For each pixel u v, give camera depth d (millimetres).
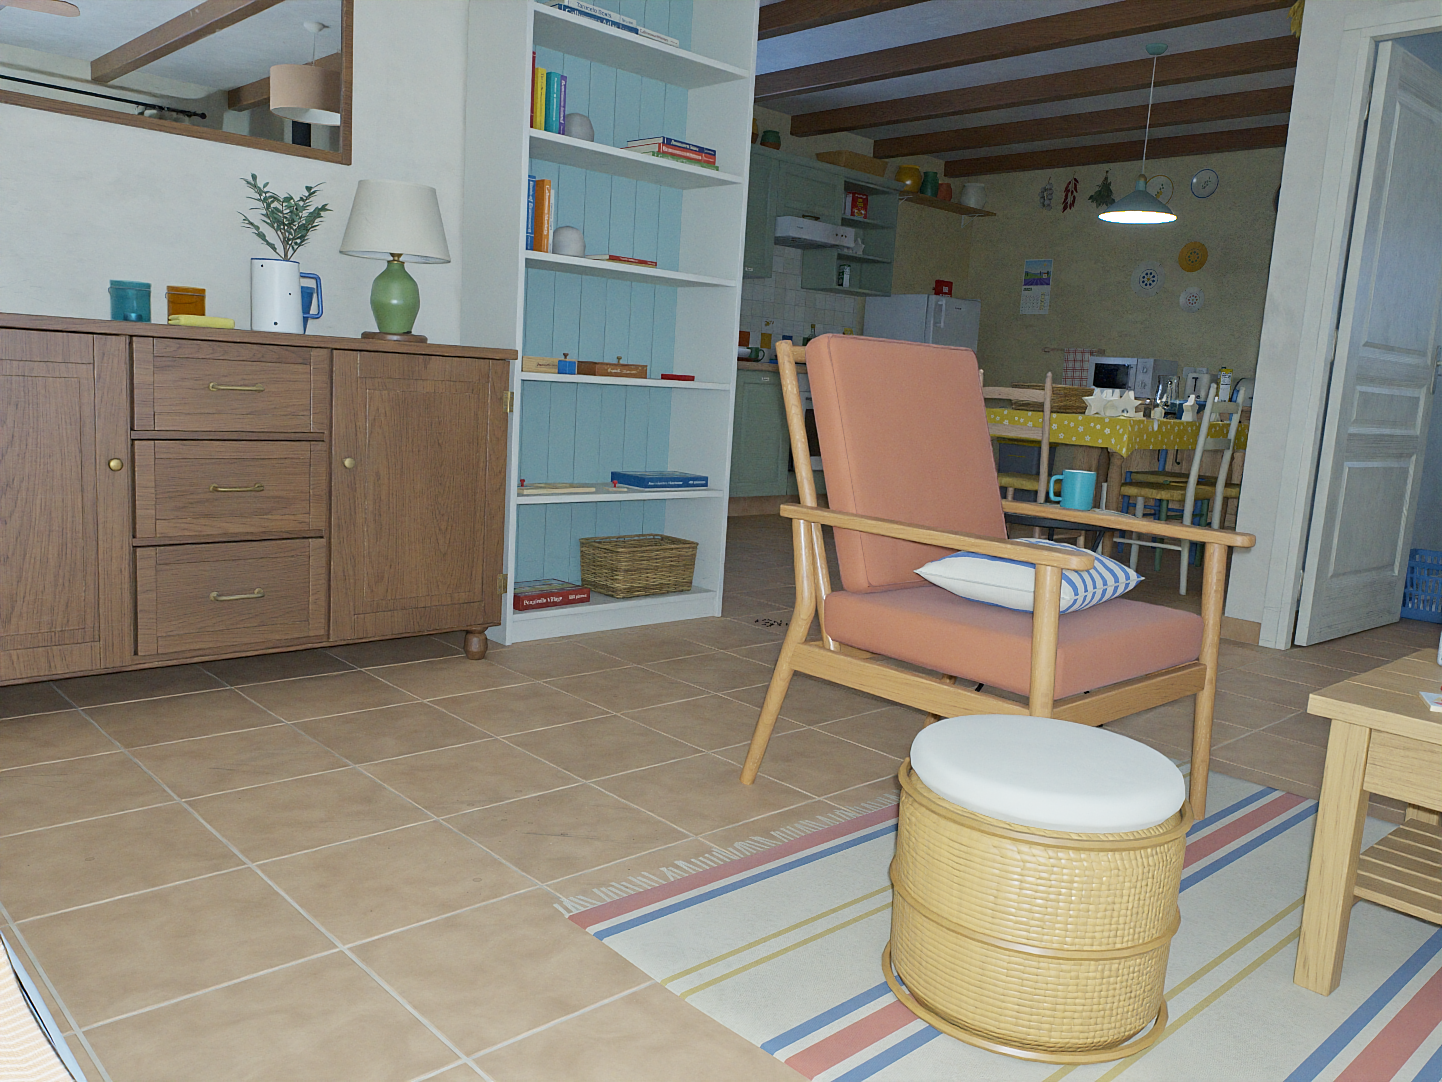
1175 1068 1431
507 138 3188
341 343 2709
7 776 2134
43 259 2673
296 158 3037
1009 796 1399
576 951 1631
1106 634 1982
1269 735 2933
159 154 2808
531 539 3715
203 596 2598
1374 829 2303
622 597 3680
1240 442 5753
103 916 1643
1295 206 3875
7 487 2296
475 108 3297
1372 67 4045
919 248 8425
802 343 7711
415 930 1661
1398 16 3608
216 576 2611
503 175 3213
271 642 2738
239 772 2228
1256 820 2311
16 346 2267
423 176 3291
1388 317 4083
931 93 6539
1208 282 7539
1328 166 3782
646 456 3997
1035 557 1797
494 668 3097
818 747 2606
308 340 2654
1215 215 7480
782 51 5897
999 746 1524
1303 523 3931
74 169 2688
